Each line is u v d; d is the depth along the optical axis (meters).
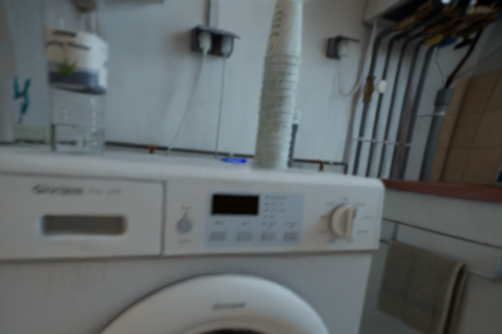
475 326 0.888
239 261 0.494
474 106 1.436
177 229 0.442
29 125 0.848
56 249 0.393
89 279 0.422
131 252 0.424
